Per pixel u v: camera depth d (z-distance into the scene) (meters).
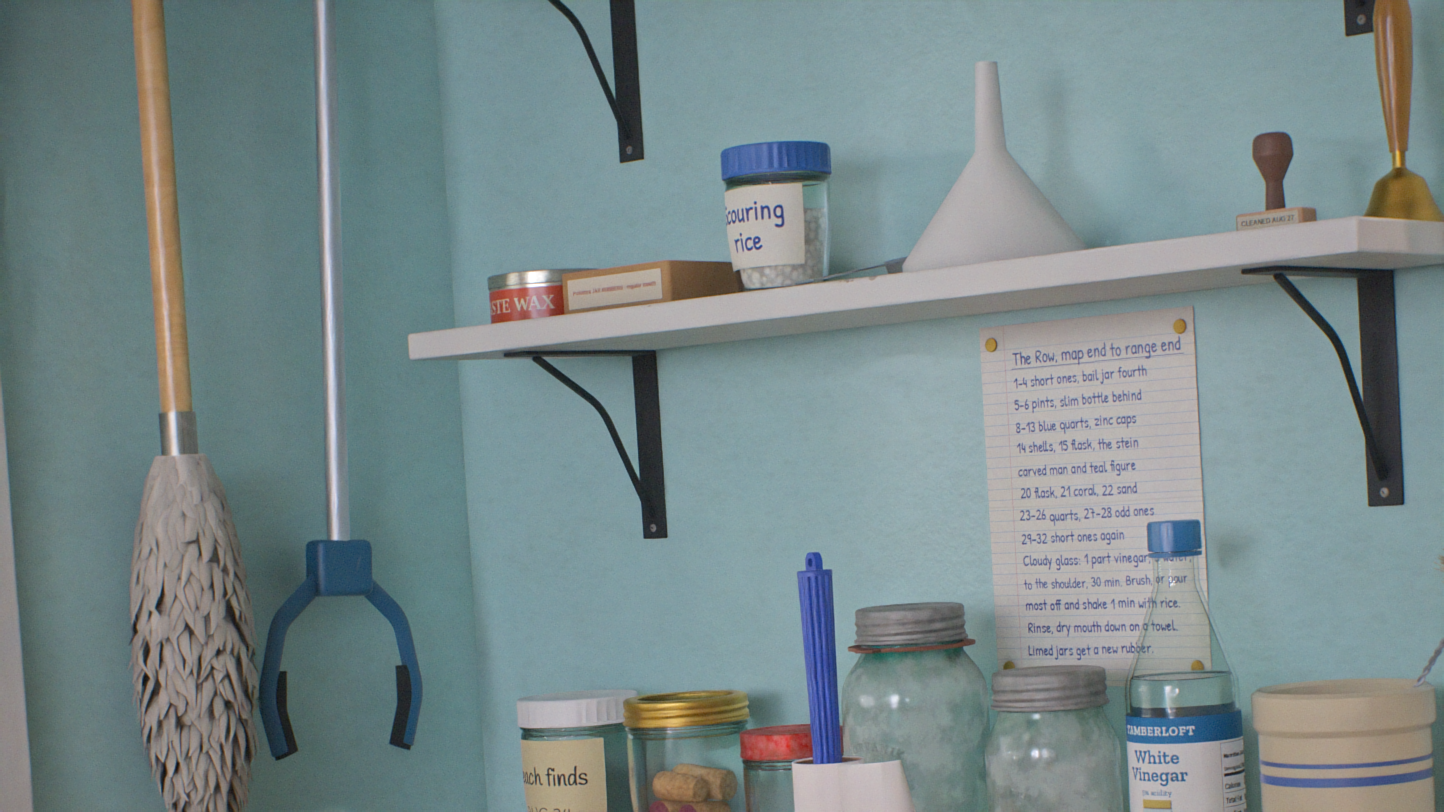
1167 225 1.728
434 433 2.160
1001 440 1.826
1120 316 1.755
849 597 1.928
